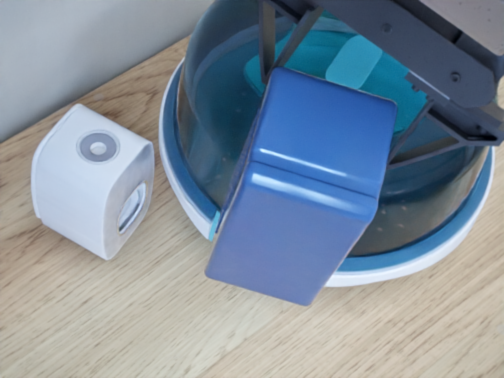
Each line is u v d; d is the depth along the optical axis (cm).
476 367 86.6
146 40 102.2
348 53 83.1
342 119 52.1
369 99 52.9
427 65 48.8
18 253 88.5
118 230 85.5
